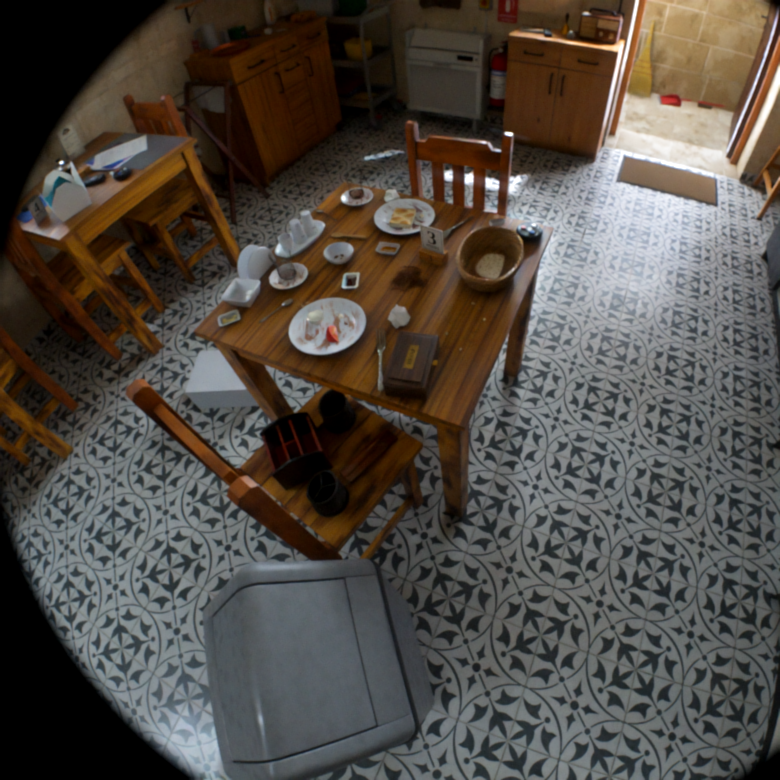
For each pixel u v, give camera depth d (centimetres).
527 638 133.2
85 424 176.8
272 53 245.1
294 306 114.6
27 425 144.6
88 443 171.2
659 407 185.3
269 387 135.7
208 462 73.4
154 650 126.1
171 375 193.5
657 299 225.2
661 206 278.8
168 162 174.9
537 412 183.4
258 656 59.3
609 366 198.4
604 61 253.8
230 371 179.0
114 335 193.9
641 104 387.2
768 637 130.4
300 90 280.6
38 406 181.8
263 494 70.4
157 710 114.6
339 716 61.5
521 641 132.7
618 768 110.4
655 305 222.5
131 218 195.7
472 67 297.2
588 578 144.2
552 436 176.7
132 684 118.4
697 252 250.2
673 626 134.3
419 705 85.3
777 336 209.5
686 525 154.7
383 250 128.5
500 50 288.3
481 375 101.5
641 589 141.7
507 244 125.5
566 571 145.7
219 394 175.3
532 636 133.5
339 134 338.4
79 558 141.9
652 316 217.7
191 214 240.3
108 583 137.7
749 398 188.3
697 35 350.8
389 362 97.1
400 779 109.3
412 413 105.0
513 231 123.0
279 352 105.2
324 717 59.7
